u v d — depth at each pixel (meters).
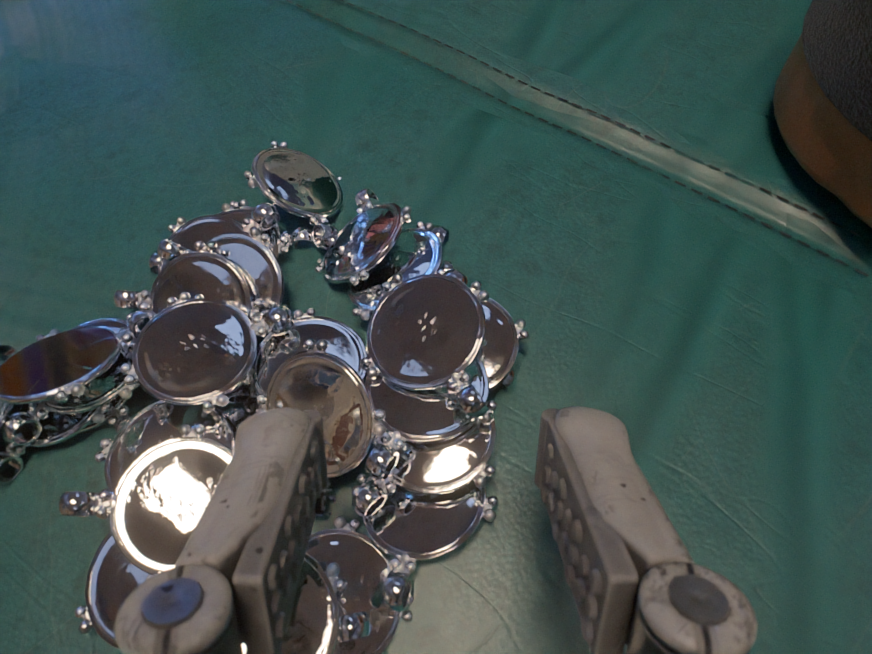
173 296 0.160
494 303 0.157
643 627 0.062
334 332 0.158
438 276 0.147
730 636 0.058
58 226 0.191
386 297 0.149
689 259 0.175
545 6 0.241
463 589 0.131
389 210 0.172
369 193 0.189
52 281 0.179
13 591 0.134
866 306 0.167
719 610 0.060
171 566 0.123
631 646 0.066
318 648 0.114
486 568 0.133
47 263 0.183
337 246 0.177
